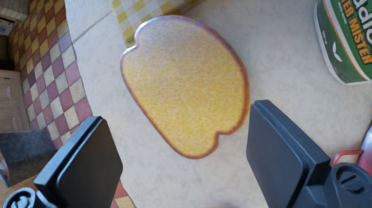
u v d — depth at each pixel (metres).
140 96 0.133
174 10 0.140
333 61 0.102
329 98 0.118
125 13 0.150
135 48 0.132
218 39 0.118
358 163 0.107
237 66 0.116
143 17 0.146
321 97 0.120
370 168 0.096
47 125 1.232
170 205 0.153
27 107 1.311
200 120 0.124
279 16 0.125
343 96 0.115
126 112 0.159
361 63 0.074
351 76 0.090
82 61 0.171
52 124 1.209
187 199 0.149
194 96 0.124
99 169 0.056
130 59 0.133
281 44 0.126
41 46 1.234
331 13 0.087
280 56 0.127
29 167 0.895
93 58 0.167
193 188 0.147
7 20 1.296
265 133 0.055
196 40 0.121
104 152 0.062
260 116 0.058
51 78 1.196
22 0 1.237
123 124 0.160
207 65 0.121
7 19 1.294
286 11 0.124
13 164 0.762
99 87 0.166
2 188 0.799
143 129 0.155
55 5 1.192
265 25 0.129
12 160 0.772
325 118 0.120
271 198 0.050
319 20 0.105
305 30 0.121
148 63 0.130
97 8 0.165
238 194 0.139
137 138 0.157
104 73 0.164
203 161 0.144
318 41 0.118
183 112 0.126
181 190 0.150
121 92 0.160
